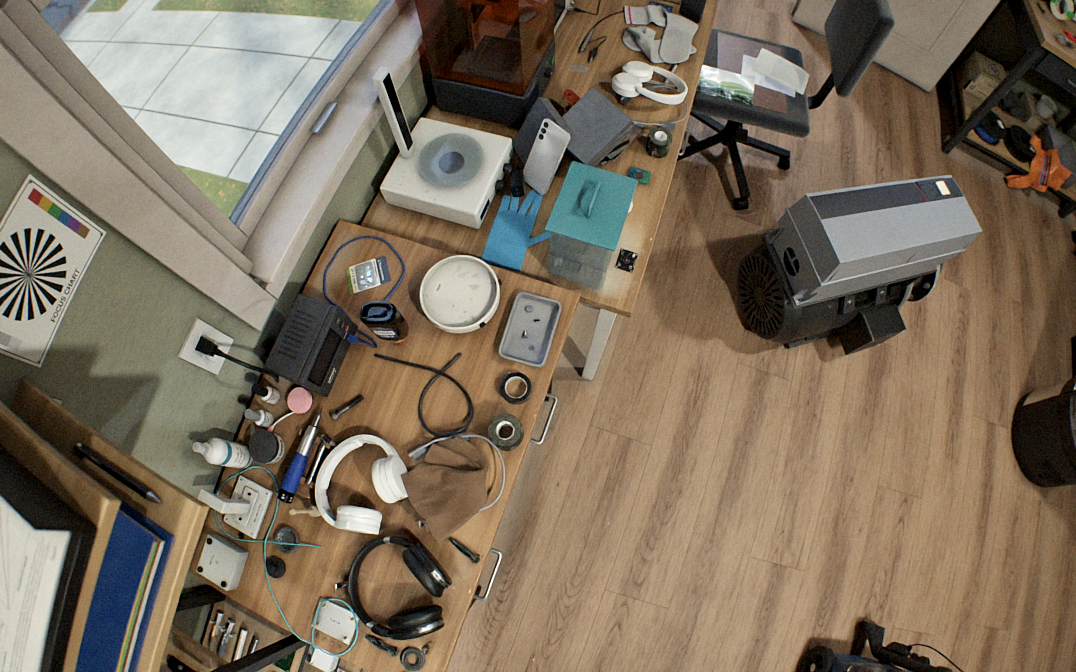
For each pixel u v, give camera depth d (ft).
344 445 2.900
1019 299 6.254
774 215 6.622
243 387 3.013
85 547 0.868
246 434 2.994
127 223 1.747
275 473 2.921
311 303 2.874
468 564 2.771
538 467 5.620
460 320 3.134
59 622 0.786
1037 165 6.260
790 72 5.475
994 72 6.462
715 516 5.426
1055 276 6.395
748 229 6.548
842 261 3.925
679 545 5.334
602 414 5.802
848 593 5.084
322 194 2.978
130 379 2.044
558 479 5.578
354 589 2.655
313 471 2.886
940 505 5.357
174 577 1.234
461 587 2.729
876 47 3.972
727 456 5.635
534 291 3.287
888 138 7.140
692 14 4.458
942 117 7.370
